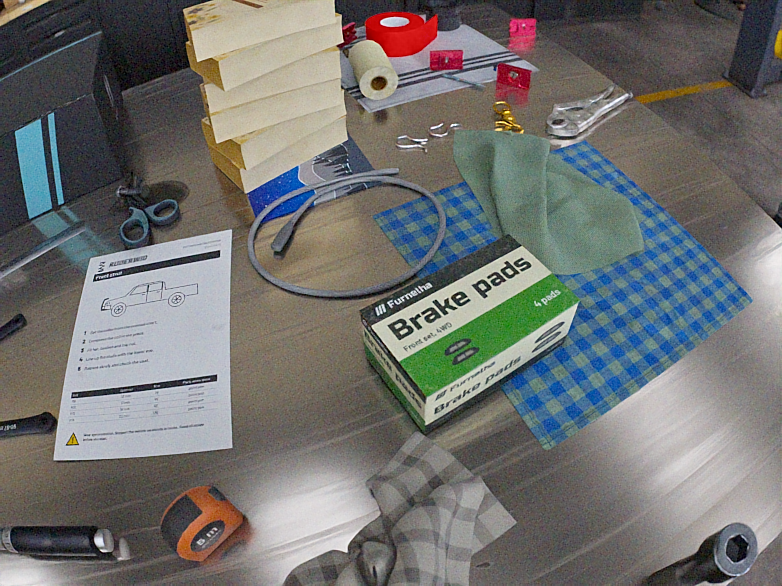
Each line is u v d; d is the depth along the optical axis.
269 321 0.562
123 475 0.443
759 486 0.403
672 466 0.433
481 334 0.453
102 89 0.713
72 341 0.547
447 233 0.636
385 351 0.456
